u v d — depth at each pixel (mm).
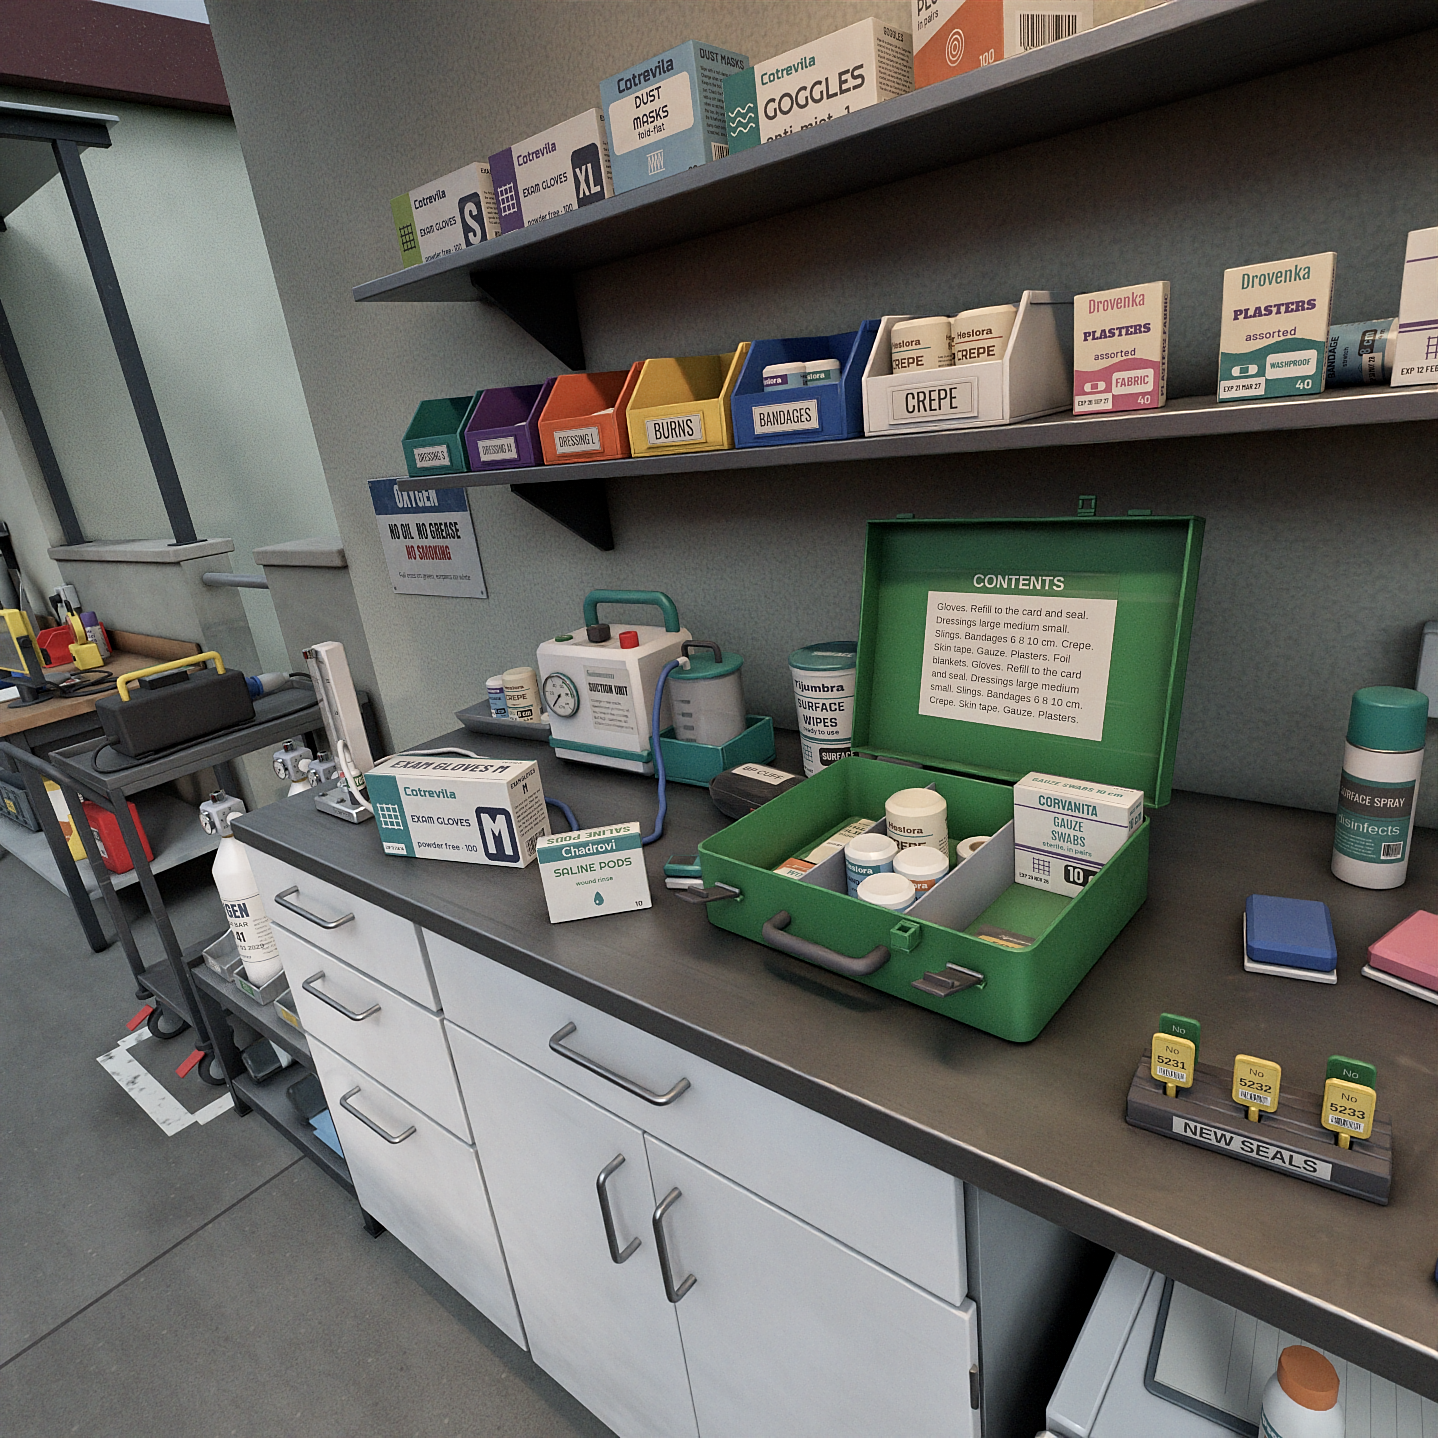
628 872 994
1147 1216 577
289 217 1923
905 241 1123
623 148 1111
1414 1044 685
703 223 1201
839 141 891
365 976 1294
